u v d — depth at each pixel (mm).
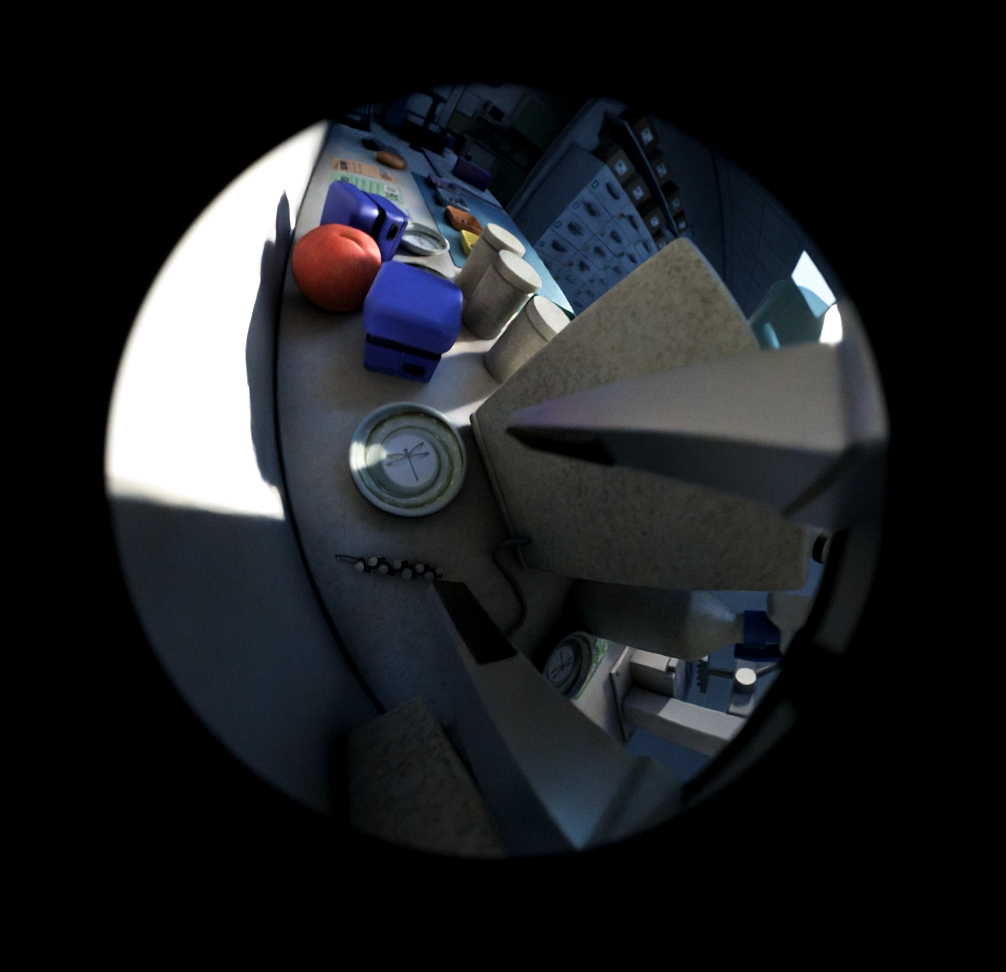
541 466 153
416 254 240
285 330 133
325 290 123
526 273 192
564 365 118
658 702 218
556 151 871
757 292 1766
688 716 171
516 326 202
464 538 191
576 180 972
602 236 1461
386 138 302
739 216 1031
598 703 232
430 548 172
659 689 237
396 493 158
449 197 333
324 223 131
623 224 1317
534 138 1717
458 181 401
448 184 351
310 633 84
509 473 184
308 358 143
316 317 151
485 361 256
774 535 53
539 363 131
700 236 1723
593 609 206
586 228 1365
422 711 65
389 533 157
